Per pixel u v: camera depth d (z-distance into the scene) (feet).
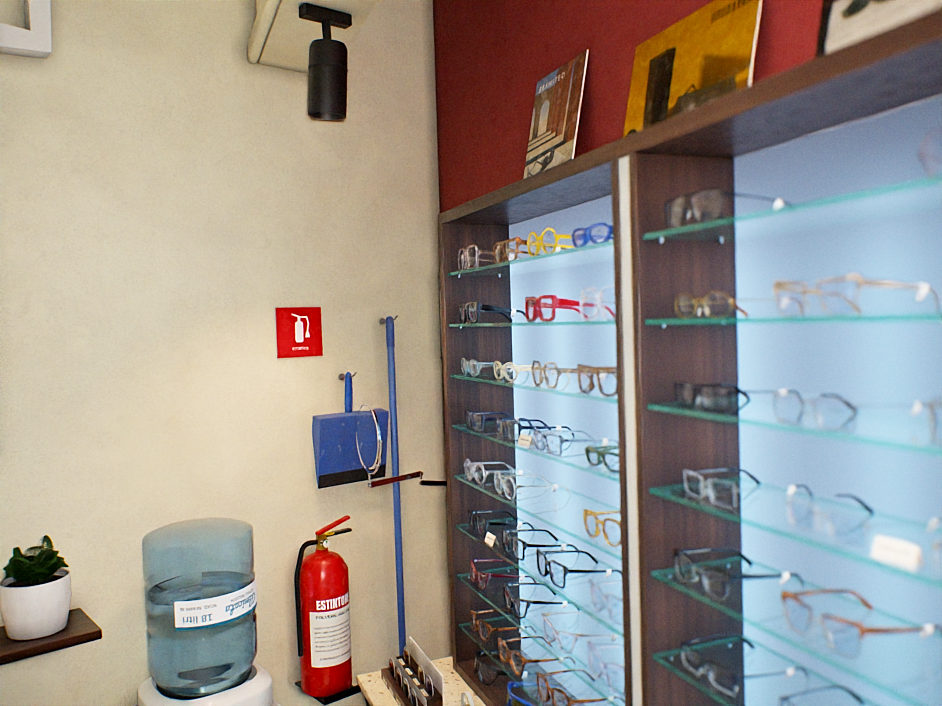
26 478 6.277
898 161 3.286
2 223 6.163
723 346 4.211
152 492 6.903
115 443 6.705
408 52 8.632
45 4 6.164
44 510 6.360
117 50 6.702
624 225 4.123
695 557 4.169
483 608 6.897
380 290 8.412
